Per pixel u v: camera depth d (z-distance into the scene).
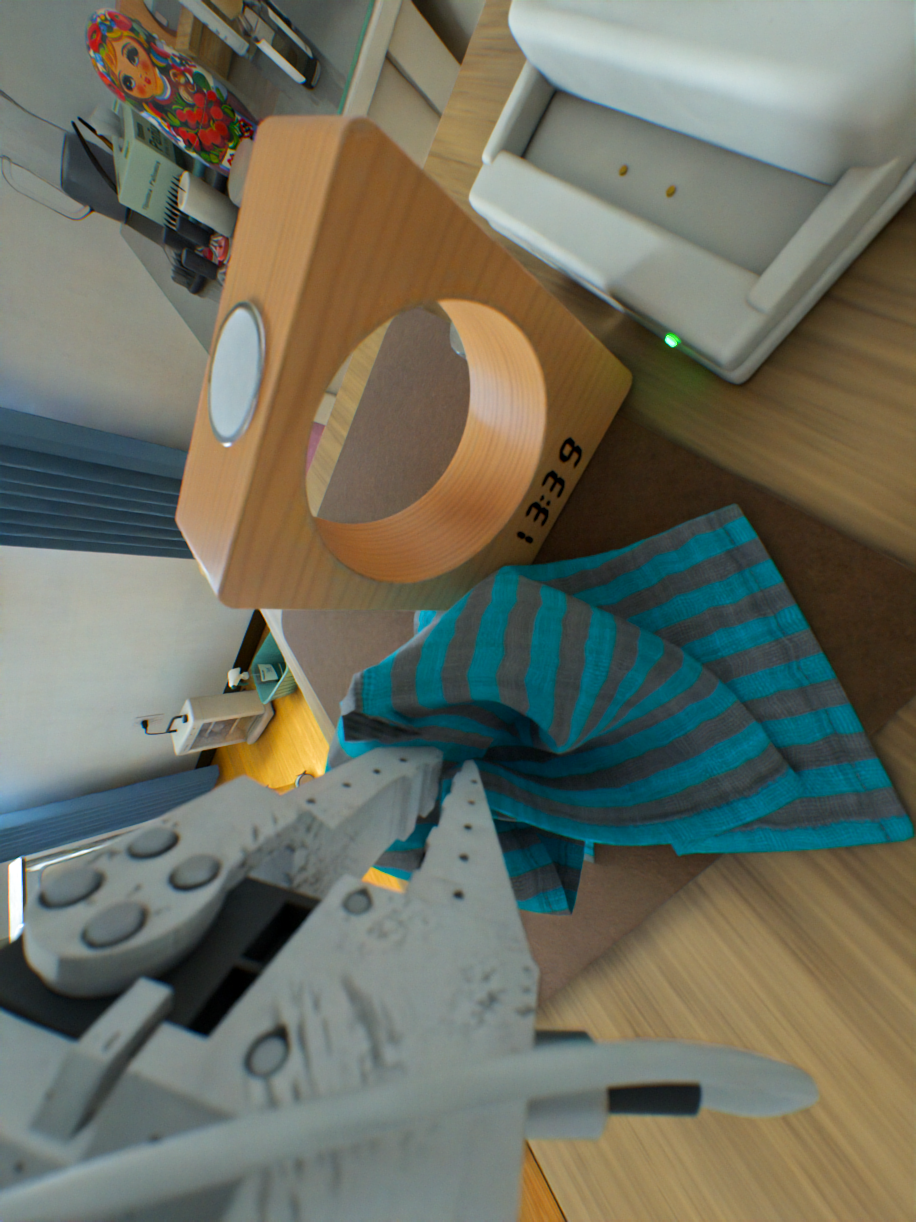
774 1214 0.141
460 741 0.173
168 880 0.063
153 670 2.042
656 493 0.163
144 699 2.119
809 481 0.136
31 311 1.131
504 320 0.122
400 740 0.143
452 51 0.544
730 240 0.140
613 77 0.145
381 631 0.268
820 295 0.130
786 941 0.139
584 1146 0.183
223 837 0.072
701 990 0.155
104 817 2.254
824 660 0.130
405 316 0.256
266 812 0.079
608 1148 0.177
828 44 0.101
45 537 1.312
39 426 1.179
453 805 0.108
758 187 0.135
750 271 0.136
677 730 0.147
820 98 0.103
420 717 0.134
